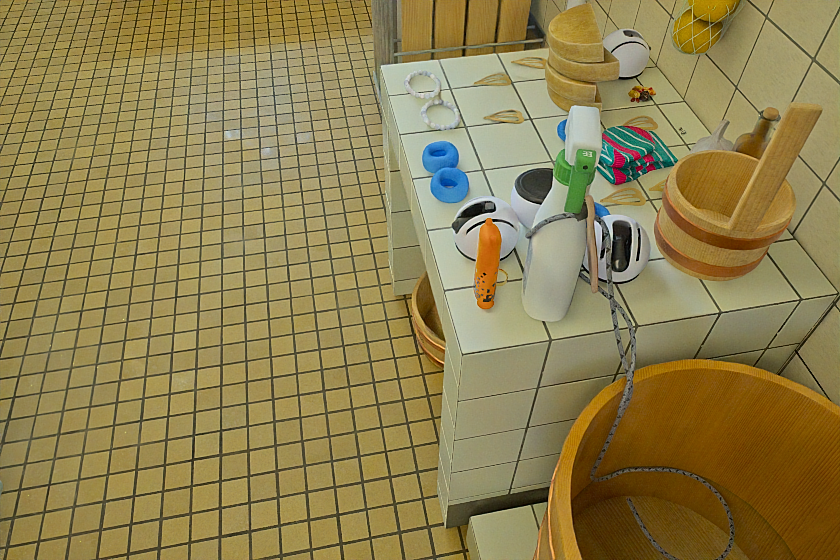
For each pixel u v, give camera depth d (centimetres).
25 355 130.9
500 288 74.8
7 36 213.3
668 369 72.3
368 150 174.2
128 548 106.0
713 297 74.0
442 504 106.5
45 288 142.3
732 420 77.7
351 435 119.2
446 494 99.1
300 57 205.1
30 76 197.7
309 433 119.5
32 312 138.0
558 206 61.7
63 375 127.7
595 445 76.6
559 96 96.7
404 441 118.4
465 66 105.9
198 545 106.3
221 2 228.9
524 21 151.5
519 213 77.8
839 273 74.3
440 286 76.2
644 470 87.5
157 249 150.2
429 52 150.5
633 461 87.1
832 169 73.3
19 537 107.1
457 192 82.9
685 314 72.3
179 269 146.1
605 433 76.5
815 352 80.0
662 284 75.2
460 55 155.4
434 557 105.1
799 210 79.2
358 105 188.0
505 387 75.8
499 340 69.9
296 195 162.4
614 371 78.1
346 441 118.4
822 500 74.3
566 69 92.6
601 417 70.9
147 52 206.8
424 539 106.9
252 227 154.9
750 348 80.3
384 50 161.4
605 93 100.8
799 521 78.5
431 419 121.5
